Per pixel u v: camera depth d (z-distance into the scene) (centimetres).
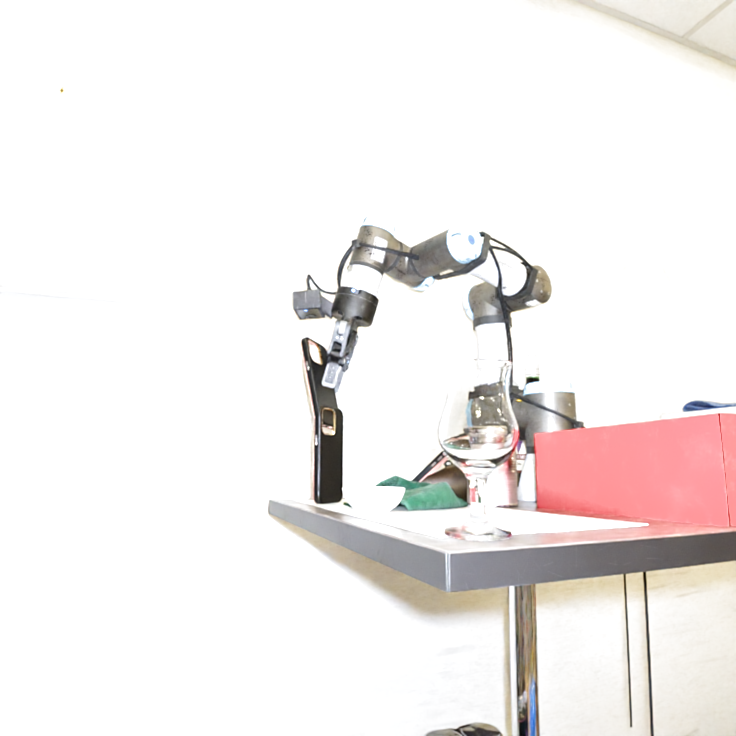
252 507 115.8
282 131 132.8
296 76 136.7
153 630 105.2
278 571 115.4
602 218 165.5
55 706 97.2
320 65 139.7
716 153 191.8
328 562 119.4
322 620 116.9
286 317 125.4
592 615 140.8
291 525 118.0
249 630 111.4
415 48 151.5
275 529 116.7
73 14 119.5
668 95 187.8
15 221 101.7
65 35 118.1
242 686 109.1
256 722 108.8
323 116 137.5
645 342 163.1
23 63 106.7
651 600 148.3
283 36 137.4
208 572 110.6
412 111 147.3
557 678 134.2
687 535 43.1
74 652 99.9
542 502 74.9
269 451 119.0
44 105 106.8
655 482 56.4
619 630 143.0
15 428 102.7
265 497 117.1
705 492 50.6
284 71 135.8
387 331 133.6
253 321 122.5
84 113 109.4
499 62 161.7
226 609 110.6
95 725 98.9
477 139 153.5
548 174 160.7
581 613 139.7
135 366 112.3
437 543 40.0
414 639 123.2
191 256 120.1
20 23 115.0
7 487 100.6
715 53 200.3
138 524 107.6
